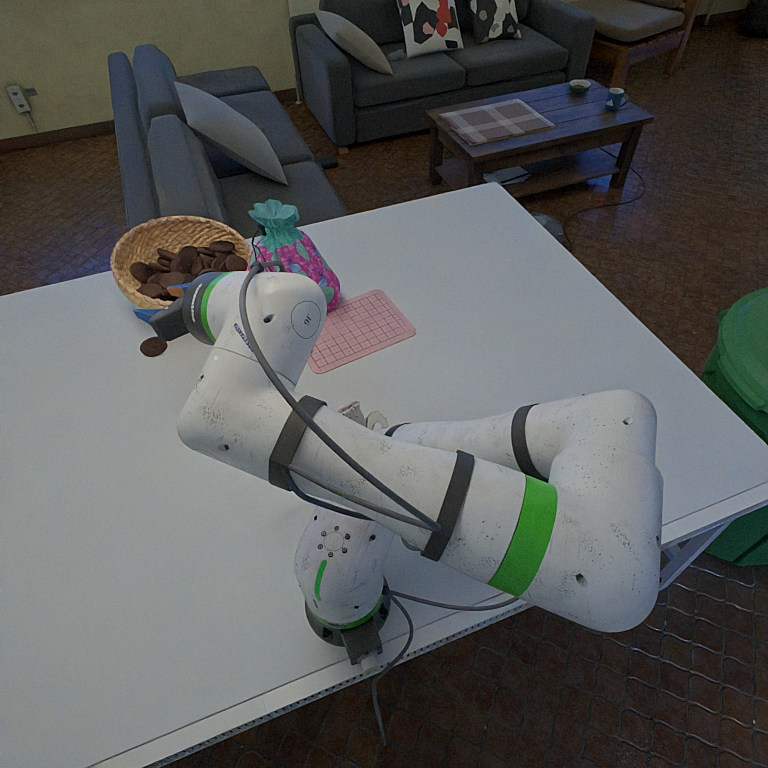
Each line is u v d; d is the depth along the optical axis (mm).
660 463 1153
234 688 893
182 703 880
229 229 1554
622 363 1344
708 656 1555
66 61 3519
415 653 960
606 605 514
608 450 593
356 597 796
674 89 4148
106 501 1127
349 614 837
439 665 1558
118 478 1163
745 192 3166
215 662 919
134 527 1087
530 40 3731
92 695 891
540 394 1286
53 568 1035
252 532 1073
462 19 3734
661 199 3139
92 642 946
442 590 989
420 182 3335
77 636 953
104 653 933
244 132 2403
